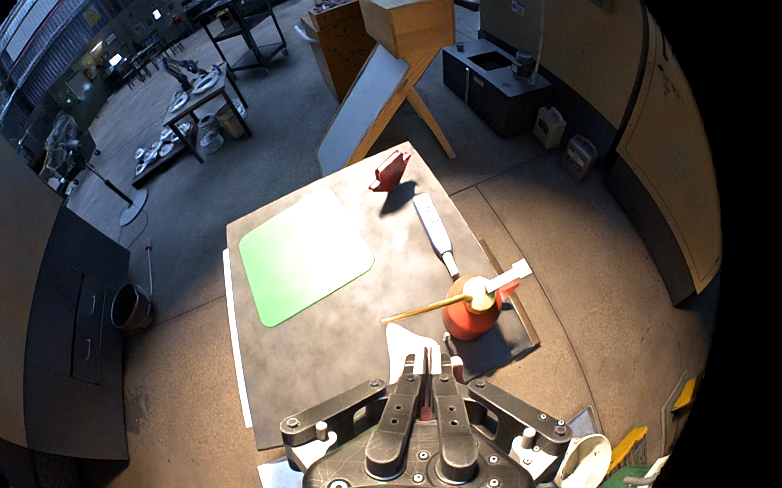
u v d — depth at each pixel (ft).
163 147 9.082
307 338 1.605
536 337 3.398
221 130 9.012
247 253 2.034
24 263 3.467
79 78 18.908
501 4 4.330
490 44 5.433
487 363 1.241
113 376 5.001
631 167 3.074
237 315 1.821
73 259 5.006
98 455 3.521
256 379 1.573
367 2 3.525
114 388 4.870
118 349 5.504
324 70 6.302
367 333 1.516
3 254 2.918
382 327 1.506
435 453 0.266
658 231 2.766
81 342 4.487
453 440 0.251
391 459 0.244
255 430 1.423
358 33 5.049
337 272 1.740
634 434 1.867
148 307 5.851
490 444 0.256
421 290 1.533
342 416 0.376
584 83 3.425
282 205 2.158
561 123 4.275
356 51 5.396
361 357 1.464
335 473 0.261
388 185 1.812
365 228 1.834
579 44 2.991
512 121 4.953
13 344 2.661
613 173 3.702
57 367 3.609
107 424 4.189
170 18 22.260
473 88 5.463
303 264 1.842
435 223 1.624
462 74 5.588
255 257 1.993
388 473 0.243
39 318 3.579
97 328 5.098
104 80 23.419
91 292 5.285
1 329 2.463
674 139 1.677
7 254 3.031
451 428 0.280
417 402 0.383
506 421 0.295
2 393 1.932
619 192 3.688
